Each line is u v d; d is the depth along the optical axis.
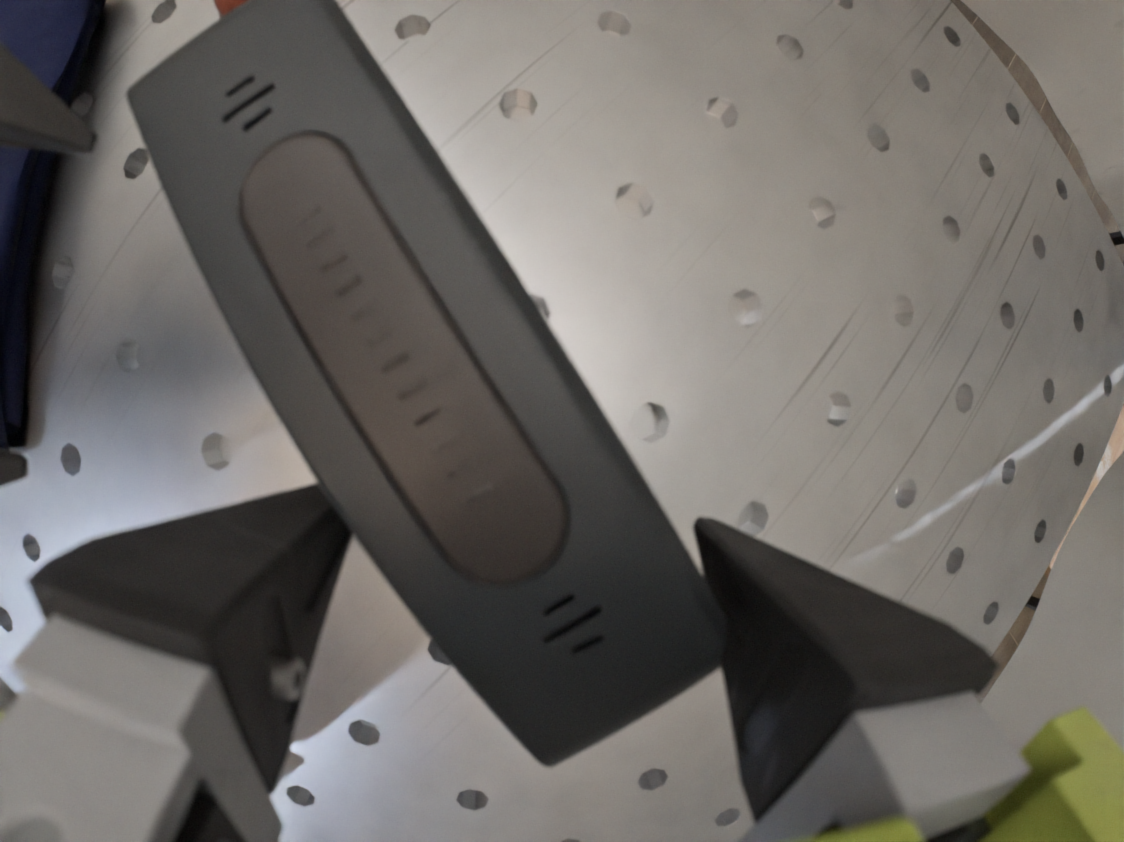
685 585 0.079
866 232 0.164
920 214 0.166
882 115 0.162
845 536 0.170
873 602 0.066
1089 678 0.143
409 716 0.159
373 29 0.142
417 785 0.161
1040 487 0.183
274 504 0.074
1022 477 0.180
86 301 0.137
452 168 0.148
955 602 0.180
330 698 0.155
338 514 0.080
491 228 0.151
